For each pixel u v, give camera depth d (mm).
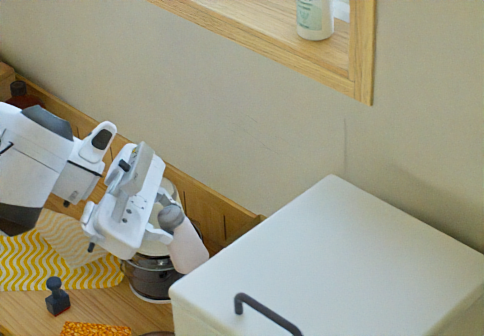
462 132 1502
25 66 2307
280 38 1678
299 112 1734
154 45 1929
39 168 1501
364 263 1445
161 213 1672
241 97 1822
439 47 1458
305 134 1749
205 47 1827
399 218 1512
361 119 1638
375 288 1407
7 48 2328
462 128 1498
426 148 1568
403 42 1501
